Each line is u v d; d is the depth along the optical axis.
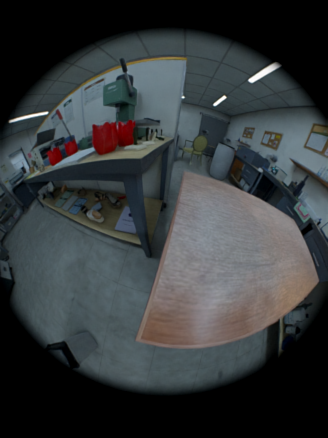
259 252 0.205
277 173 0.683
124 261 0.778
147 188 1.107
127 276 0.683
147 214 0.942
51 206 0.819
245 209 0.352
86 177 0.255
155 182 1.030
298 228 0.303
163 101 0.395
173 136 0.639
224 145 1.515
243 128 1.692
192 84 0.834
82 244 0.782
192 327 0.087
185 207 0.317
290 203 0.454
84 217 0.815
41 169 0.219
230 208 0.341
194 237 0.245
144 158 0.180
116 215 0.892
